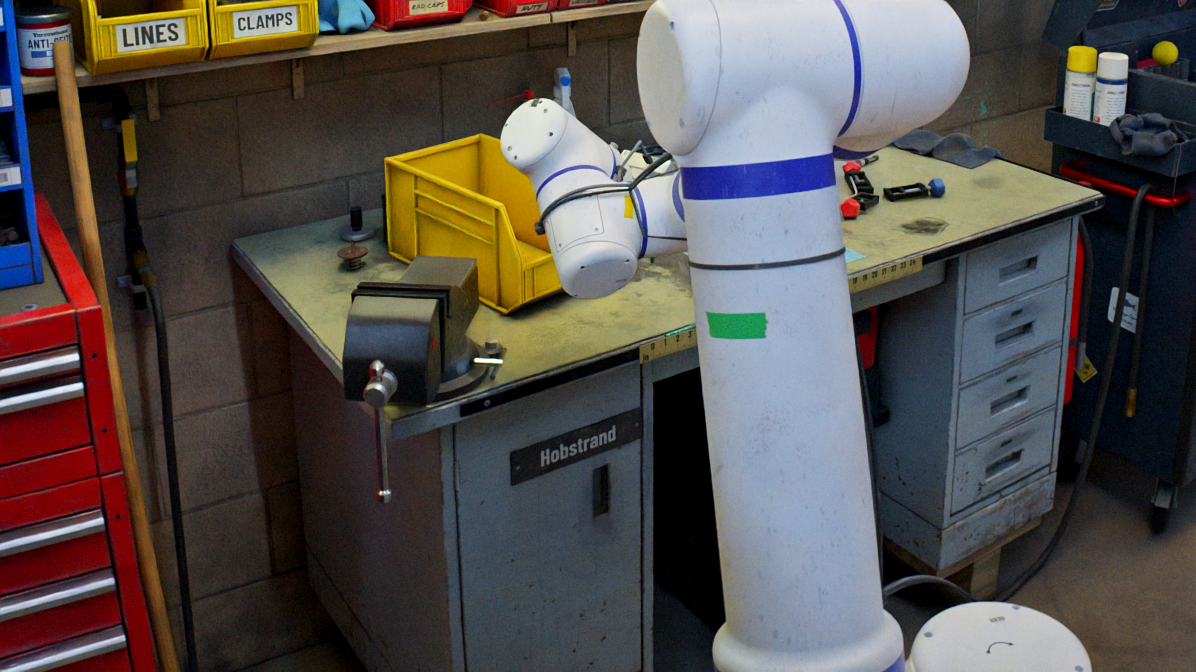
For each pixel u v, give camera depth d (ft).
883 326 8.075
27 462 4.763
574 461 5.970
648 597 6.411
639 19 8.736
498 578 5.829
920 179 8.209
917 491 7.964
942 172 8.351
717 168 3.128
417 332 4.961
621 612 6.323
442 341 5.308
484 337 5.932
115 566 5.026
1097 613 8.231
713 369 3.149
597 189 4.924
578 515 6.050
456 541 5.652
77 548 4.926
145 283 6.519
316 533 7.452
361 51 7.556
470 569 5.726
